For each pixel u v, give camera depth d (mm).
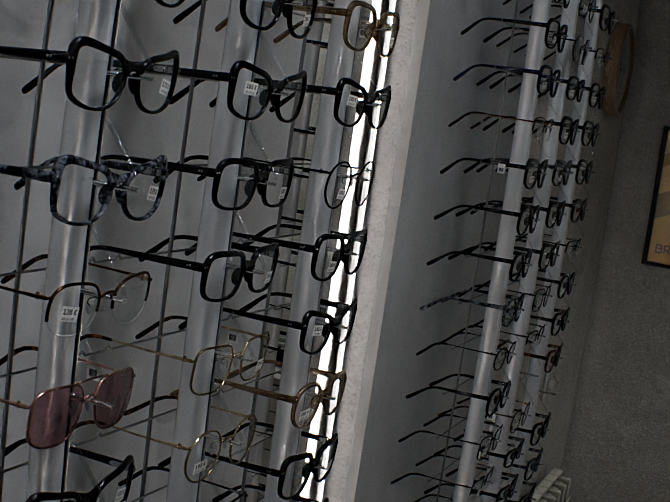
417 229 1940
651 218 4120
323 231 1210
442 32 1876
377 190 1871
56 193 744
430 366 2156
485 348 1982
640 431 4200
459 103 2025
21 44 928
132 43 1077
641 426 4197
